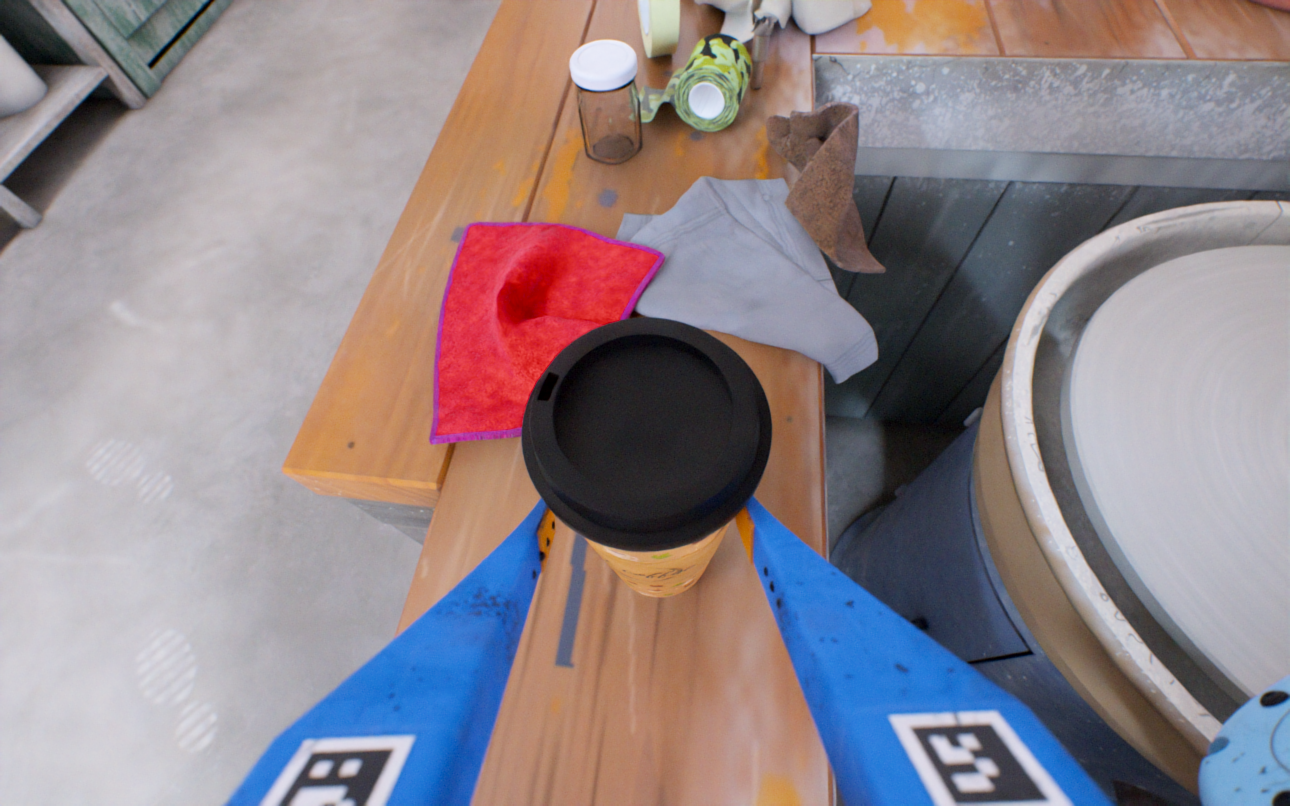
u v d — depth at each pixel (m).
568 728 0.273
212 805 0.879
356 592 1.028
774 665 0.282
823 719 0.104
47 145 1.758
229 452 1.185
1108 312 0.410
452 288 0.411
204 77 1.899
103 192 1.630
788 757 0.263
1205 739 0.278
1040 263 0.731
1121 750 0.406
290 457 0.355
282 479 1.148
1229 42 0.509
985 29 0.541
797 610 0.123
